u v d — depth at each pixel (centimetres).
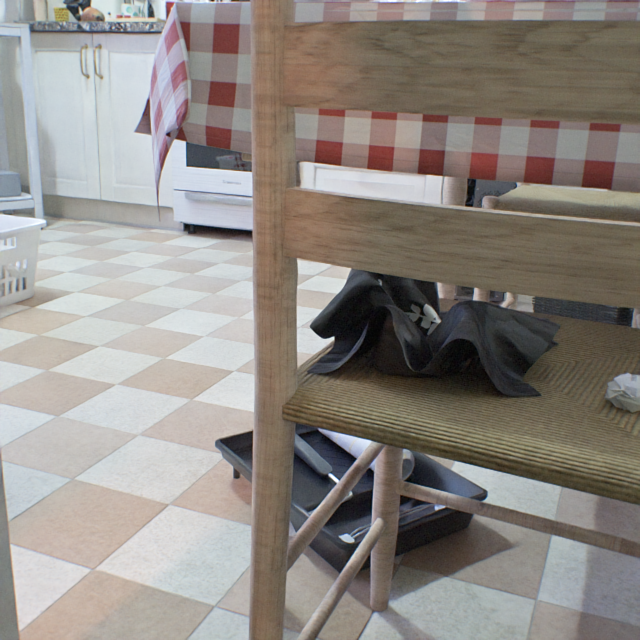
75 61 347.5
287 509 65.0
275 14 52.0
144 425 159.4
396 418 58.6
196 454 147.9
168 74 77.8
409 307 69.9
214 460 145.8
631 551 88.0
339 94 51.1
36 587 108.4
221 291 260.6
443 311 81.1
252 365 194.6
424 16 69.9
